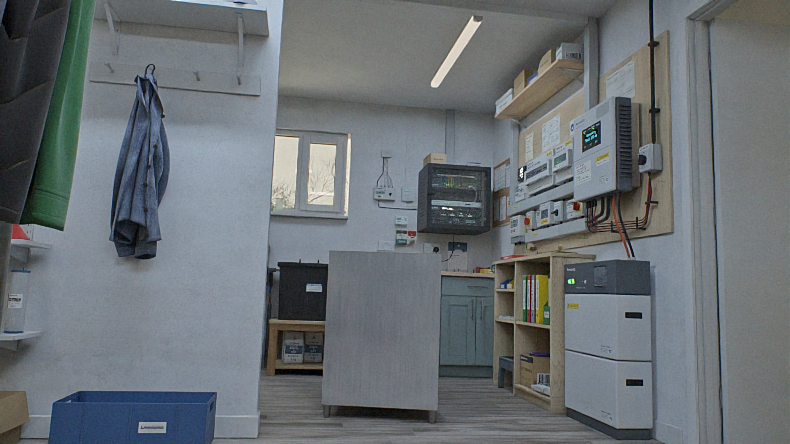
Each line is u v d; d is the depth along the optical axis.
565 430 2.913
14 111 0.682
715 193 2.637
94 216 2.542
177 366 2.525
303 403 3.367
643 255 2.982
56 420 2.160
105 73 2.604
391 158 5.321
